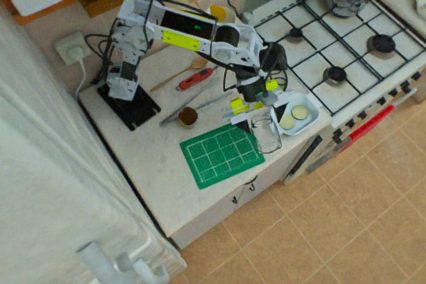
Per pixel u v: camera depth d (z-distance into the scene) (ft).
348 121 4.164
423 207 6.478
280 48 2.470
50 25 2.911
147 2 2.417
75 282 1.544
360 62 4.356
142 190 3.341
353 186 6.575
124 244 1.544
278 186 6.491
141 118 3.627
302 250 6.022
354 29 4.494
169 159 3.489
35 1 1.523
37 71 1.569
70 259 1.213
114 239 1.367
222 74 3.964
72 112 2.095
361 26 4.539
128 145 3.528
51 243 0.974
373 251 6.084
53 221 0.861
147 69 3.934
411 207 6.465
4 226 0.726
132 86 3.240
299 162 5.339
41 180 0.676
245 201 5.713
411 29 4.584
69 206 0.849
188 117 3.640
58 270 1.230
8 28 1.515
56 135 0.968
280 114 2.941
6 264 0.895
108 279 1.213
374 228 6.258
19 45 1.515
